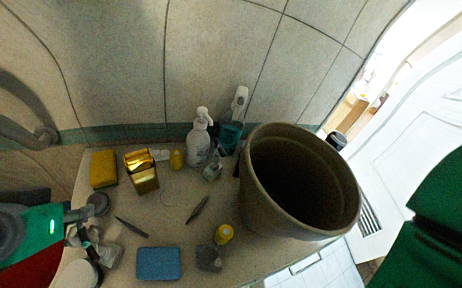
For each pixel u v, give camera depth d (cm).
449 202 5.7
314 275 98.5
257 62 37.9
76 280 17.8
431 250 5.8
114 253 24.1
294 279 94.7
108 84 30.1
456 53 58.8
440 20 113.3
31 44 18.3
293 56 38.8
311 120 64.1
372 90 188.9
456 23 161.8
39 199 12.8
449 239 5.6
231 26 29.4
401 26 130.7
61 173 42.8
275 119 57.2
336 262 107.8
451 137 57.4
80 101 29.7
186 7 23.8
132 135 43.4
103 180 32.6
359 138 121.5
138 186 32.9
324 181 34.8
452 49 59.9
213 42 31.2
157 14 23.1
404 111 79.1
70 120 31.7
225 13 26.8
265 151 37.9
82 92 28.4
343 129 232.9
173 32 27.1
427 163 65.5
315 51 38.8
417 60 283.7
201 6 24.5
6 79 20.5
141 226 31.7
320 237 19.3
